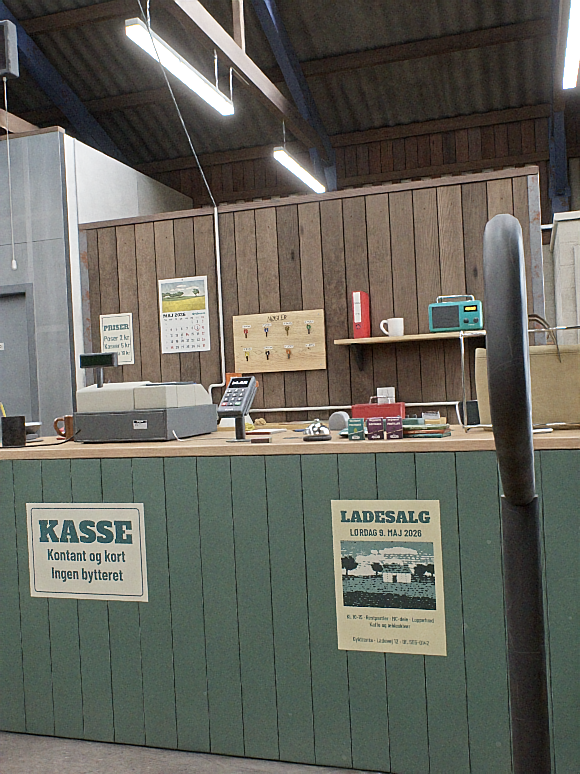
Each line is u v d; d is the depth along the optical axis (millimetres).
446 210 3903
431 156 8848
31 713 2465
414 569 2081
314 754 2180
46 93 8874
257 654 2226
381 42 7822
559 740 1978
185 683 2297
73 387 7045
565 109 8362
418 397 3963
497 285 523
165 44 4998
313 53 8032
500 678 2020
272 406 4206
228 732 2258
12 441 2602
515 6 7282
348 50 7948
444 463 2052
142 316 4436
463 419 2479
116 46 8116
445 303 3786
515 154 8567
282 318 4161
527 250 3786
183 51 8095
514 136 8567
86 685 2401
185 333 4351
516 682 687
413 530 2080
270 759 2221
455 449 2041
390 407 3781
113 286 4490
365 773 2125
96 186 7580
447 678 2061
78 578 2401
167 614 2310
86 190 7404
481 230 3852
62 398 7043
